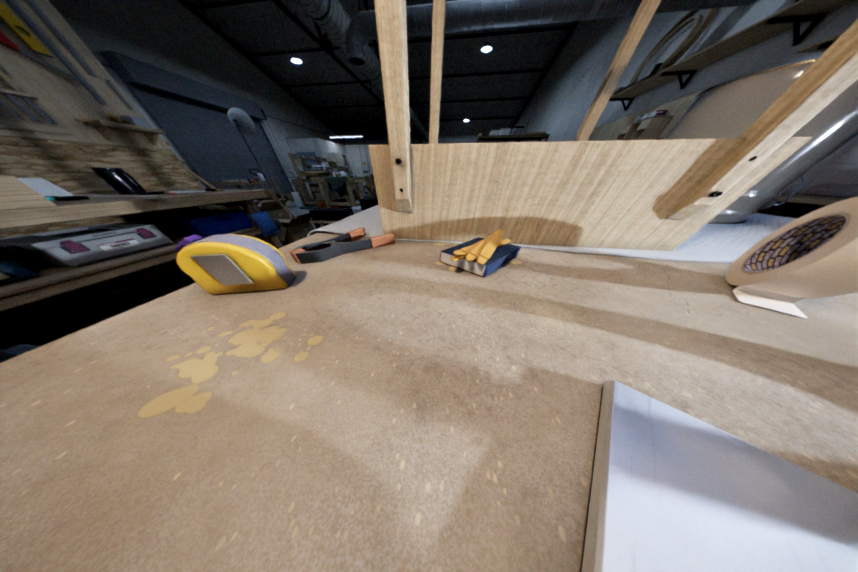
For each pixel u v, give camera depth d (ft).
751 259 0.692
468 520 0.219
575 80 13.835
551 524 0.217
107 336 0.466
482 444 0.281
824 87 0.526
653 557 0.183
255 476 0.251
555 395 0.343
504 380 0.368
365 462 0.263
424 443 0.282
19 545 0.204
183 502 0.231
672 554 0.184
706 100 1.351
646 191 0.795
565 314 0.544
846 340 0.460
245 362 0.403
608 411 0.299
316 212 6.475
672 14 7.555
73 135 3.471
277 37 16.749
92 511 0.224
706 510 0.209
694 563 0.180
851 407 0.327
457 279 0.725
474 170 0.827
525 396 0.342
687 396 0.342
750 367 0.394
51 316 3.482
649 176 0.757
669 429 0.275
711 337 0.467
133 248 3.325
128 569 0.191
